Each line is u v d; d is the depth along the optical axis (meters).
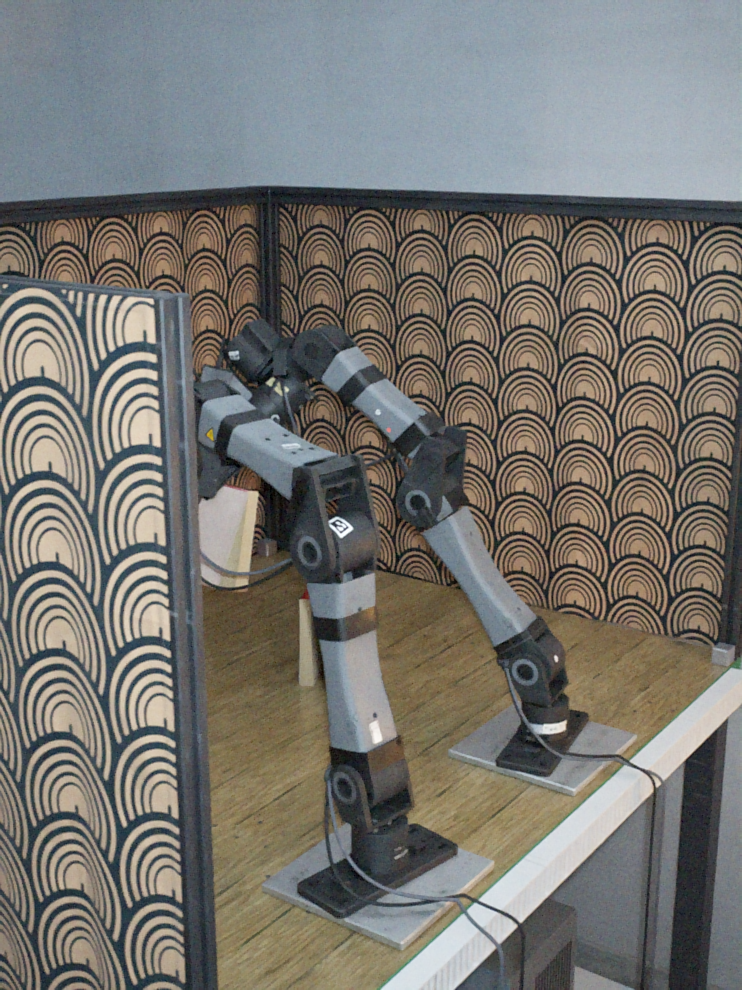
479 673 2.017
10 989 1.187
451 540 1.727
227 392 1.515
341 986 1.289
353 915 1.385
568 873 1.559
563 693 1.767
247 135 2.713
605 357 2.107
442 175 2.482
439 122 2.459
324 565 1.365
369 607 1.413
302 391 1.800
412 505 1.731
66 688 1.040
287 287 2.459
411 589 2.379
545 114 2.339
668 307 2.028
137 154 2.891
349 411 2.439
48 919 1.119
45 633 1.035
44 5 2.820
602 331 2.099
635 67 2.228
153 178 2.881
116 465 0.936
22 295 0.957
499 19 2.345
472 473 2.307
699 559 2.102
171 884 1.016
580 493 2.189
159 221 2.222
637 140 2.256
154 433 0.911
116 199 2.084
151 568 0.946
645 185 2.267
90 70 2.909
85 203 2.033
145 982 1.062
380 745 1.420
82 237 2.093
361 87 2.535
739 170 2.172
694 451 2.062
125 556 0.954
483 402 2.261
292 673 2.019
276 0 2.596
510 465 2.263
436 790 1.665
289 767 1.726
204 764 1.008
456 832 1.567
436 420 1.735
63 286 0.952
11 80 2.777
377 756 1.410
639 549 2.156
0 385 0.991
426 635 2.166
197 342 2.353
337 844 1.521
